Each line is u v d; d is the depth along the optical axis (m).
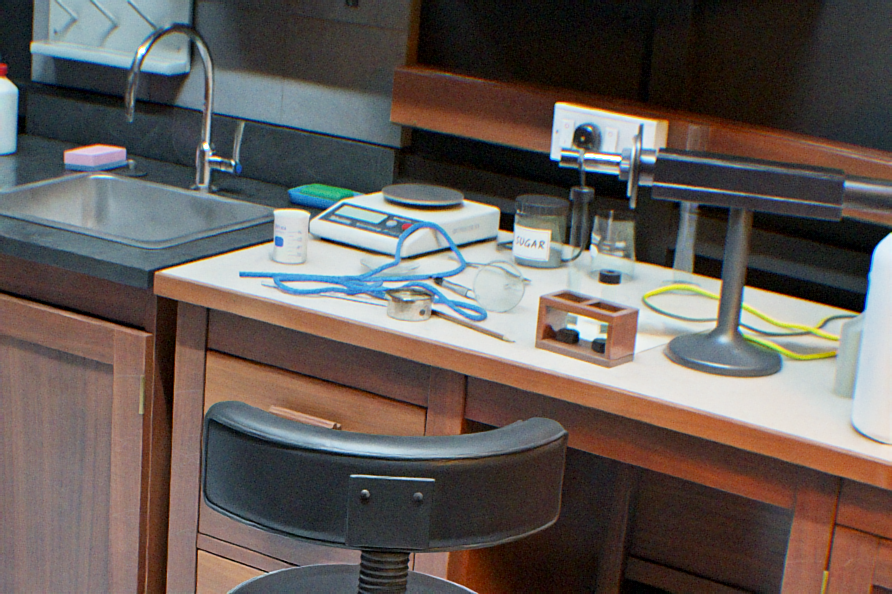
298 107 3.564
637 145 2.640
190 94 3.695
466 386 2.782
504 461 2.231
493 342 2.767
